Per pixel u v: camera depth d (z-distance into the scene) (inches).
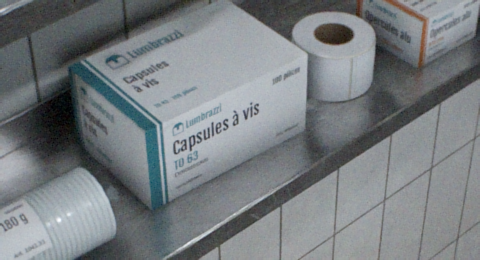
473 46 50.48
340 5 52.64
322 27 47.23
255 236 61.87
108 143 42.26
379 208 70.87
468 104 72.15
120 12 44.87
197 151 41.75
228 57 42.57
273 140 44.61
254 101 42.33
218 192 42.84
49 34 42.66
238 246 61.15
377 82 48.22
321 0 52.92
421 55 48.60
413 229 76.19
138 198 42.50
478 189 80.60
